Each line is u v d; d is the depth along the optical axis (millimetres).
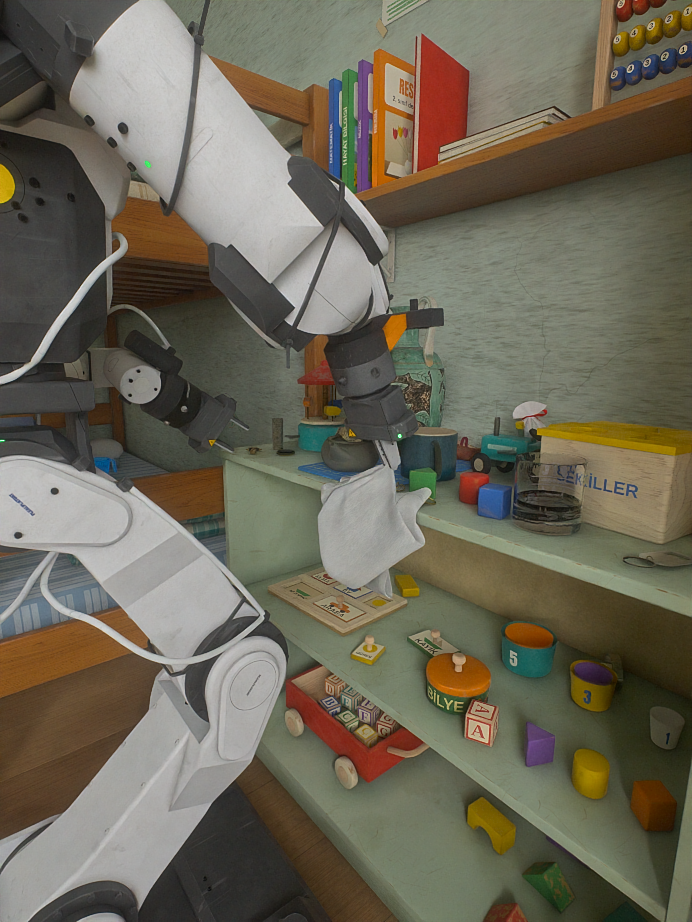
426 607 1134
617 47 707
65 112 406
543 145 730
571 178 866
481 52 994
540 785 667
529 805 637
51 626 1123
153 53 310
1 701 1458
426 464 860
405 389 1007
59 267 445
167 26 315
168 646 625
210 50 1763
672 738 721
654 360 828
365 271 432
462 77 1002
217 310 1954
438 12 1056
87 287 460
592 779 641
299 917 669
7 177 404
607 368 886
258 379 1784
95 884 613
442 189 928
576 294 911
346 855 1004
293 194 361
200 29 320
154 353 875
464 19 1013
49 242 435
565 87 883
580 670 848
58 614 1158
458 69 989
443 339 1149
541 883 852
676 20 658
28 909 588
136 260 1316
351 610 1086
